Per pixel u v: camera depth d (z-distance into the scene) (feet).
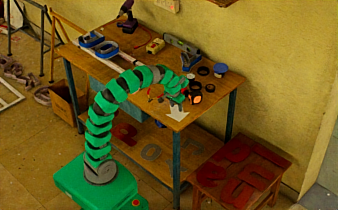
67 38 12.406
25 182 10.053
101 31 9.999
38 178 10.132
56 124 11.450
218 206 9.458
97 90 9.197
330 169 10.147
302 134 8.368
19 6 13.295
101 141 6.881
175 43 9.438
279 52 7.772
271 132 8.959
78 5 11.920
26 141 11.017
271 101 8.518
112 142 10.055
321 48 7.112
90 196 7.173
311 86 7.642
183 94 7.478
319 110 7.781
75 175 7.506
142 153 9.733
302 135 8.381
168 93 7.401
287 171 9.207
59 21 11.926
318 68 7.349
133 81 6.408
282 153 9.039
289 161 8.645
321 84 7.469
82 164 7.685
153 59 9.154
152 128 10.364
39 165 10.423
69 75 9.903
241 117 9.396
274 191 9.045
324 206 9.401
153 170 9.417
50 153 10.699
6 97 12.300
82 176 7.486
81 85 12.625
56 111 11.649
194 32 9.111
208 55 9.158
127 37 9.792
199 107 8.021
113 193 7.208
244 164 8.612
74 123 11.237
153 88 8.452
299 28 7.221
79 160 7.755
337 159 10.366
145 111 8.027
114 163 7.273
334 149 10.601
